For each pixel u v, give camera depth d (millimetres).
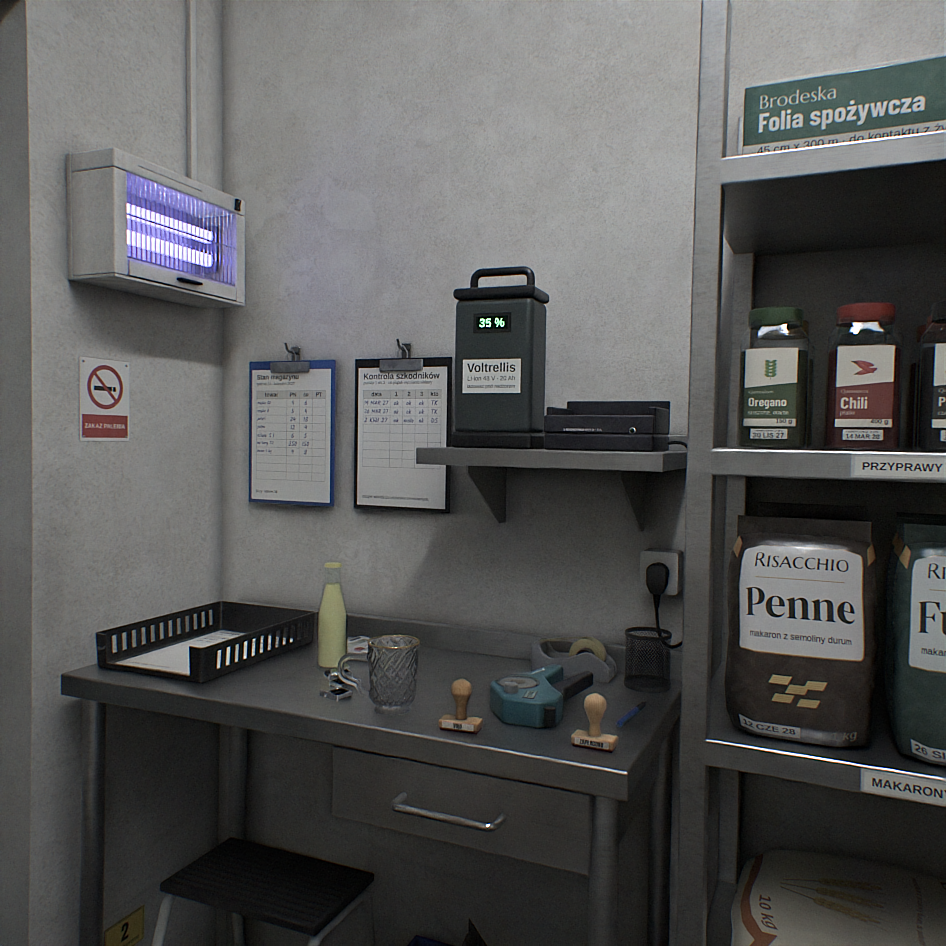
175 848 1886
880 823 1436
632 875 1611
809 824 1481
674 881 1579
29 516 1530
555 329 1642
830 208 1176
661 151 1551
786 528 1116
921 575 1036
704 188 1084
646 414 1504
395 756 1257
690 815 1113
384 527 1809
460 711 1256
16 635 1551
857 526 1085
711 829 1549
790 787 1492
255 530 1947
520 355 1486
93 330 1636
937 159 980
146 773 1798
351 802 1301
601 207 1599
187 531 1884
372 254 1802
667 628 1570
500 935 1725
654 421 1375
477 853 1741
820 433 1455
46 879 1584
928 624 1025
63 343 1575
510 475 1688
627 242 1581
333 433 1828
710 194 1081
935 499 1389
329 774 1883
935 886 1286
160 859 1846
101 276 1545
